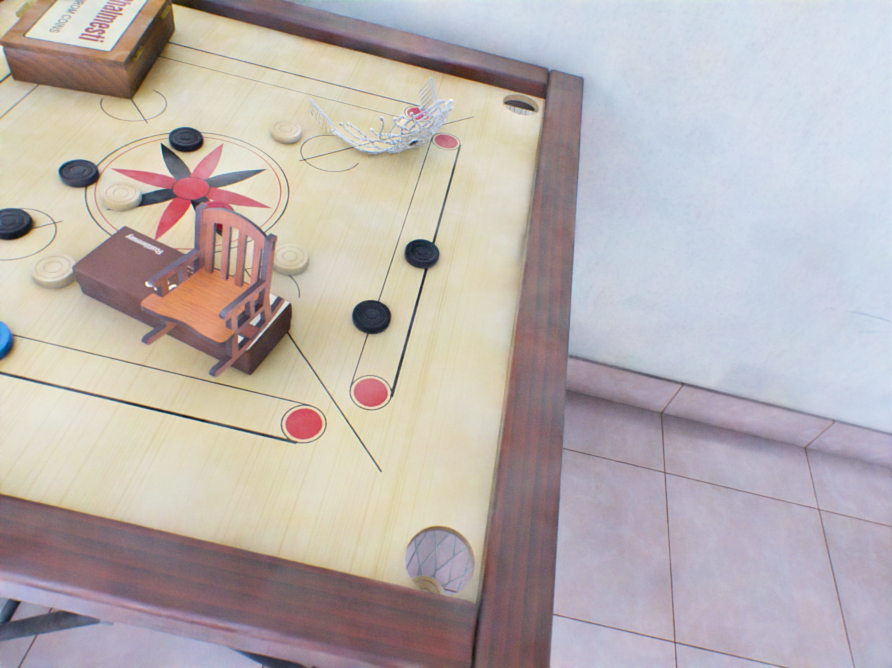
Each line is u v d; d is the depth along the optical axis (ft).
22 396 1.443
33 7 2.169
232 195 1.969
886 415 4.135
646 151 3.047
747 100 2.796
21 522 1.219
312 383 1.599
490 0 2.659
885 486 4.368
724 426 4.422
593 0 2.598
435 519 1.434
